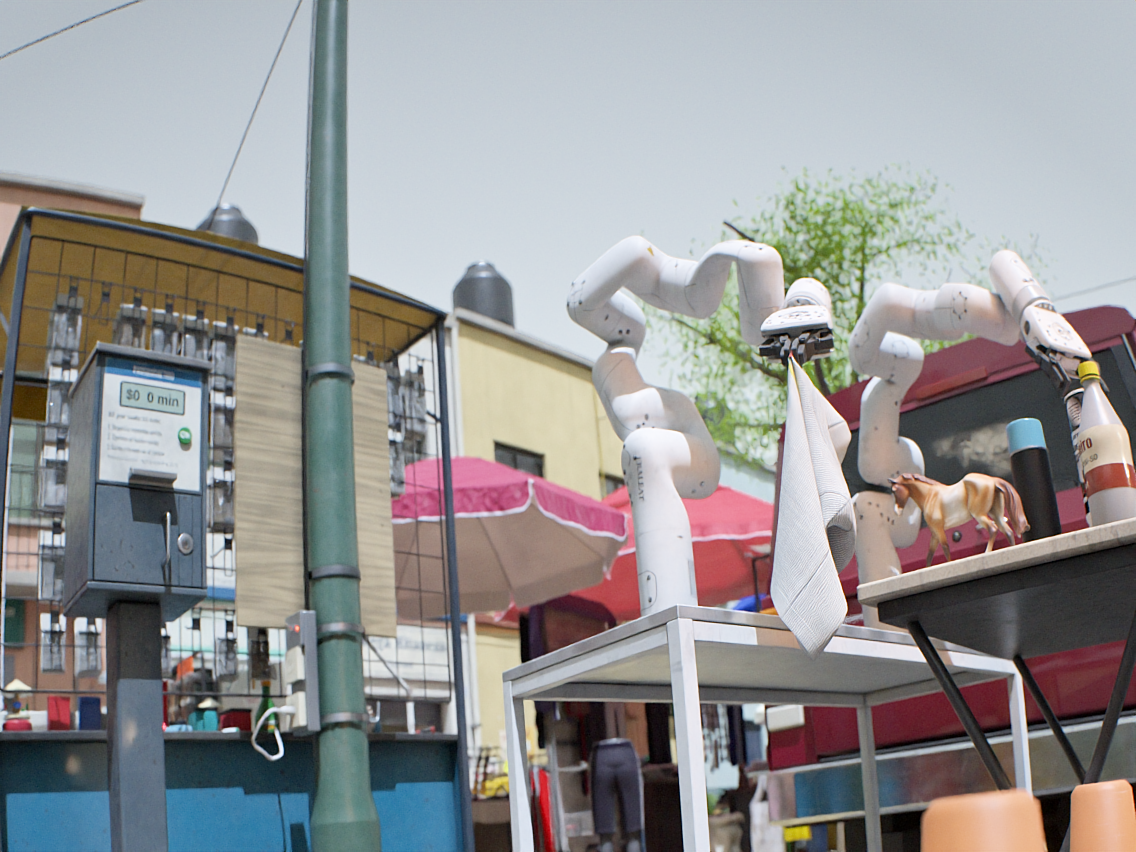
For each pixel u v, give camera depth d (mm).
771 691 1924
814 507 1077
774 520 3264
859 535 1841
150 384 1741
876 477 1811
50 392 2212
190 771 2438
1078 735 2299
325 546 2460
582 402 15064
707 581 8865
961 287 1363
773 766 3236
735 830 7195
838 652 1403
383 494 2750
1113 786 665
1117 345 2236
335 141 2544
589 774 6655
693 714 1220
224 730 2551
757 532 6501
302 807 2661
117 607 1734
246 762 2553
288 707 2394
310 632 2414
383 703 12409
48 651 2181
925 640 1209
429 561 6724
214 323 2567
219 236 2502
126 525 1697
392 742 2887
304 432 2492
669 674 1652
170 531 1760
